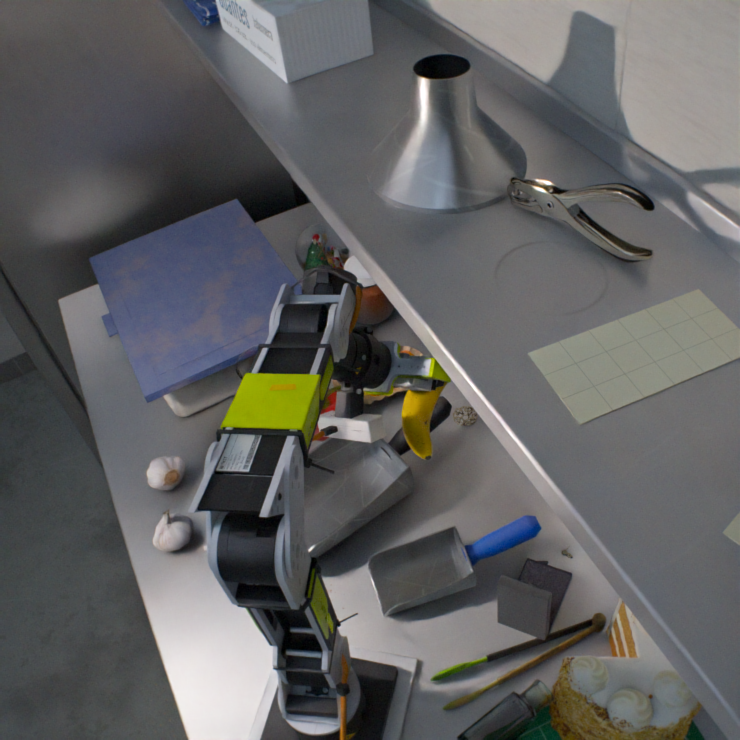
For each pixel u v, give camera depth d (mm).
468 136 620
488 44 779
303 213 1569
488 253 591
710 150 552
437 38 851
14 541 2141
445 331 537
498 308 548
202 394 1193
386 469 1106
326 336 699
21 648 1908
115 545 2106
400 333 1304
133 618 1948
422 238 611
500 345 523
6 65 1215
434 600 969
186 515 1091
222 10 915
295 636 780
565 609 943
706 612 380
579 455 456
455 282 571
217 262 1298
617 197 534
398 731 852
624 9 569
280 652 742
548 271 571
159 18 1289
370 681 881
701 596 387
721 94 517
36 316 1576
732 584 389
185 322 1201
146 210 1538
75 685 1830
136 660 1867
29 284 1518
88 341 1365
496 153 633
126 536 1075
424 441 876
